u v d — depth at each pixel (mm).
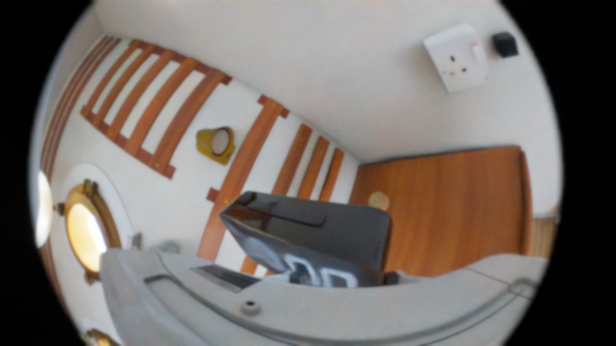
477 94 103
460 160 211
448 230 192
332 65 232
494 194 115
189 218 292
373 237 71
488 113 106
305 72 272
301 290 53
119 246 175
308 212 102
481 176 153
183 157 292
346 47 185
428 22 74
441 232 205
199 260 74
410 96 210
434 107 195
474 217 147
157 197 257
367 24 130
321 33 175
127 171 217
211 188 319
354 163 530
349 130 404
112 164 191
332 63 228
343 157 492
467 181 184
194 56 281
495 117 96
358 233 75
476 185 161
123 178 210
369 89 248
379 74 206
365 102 285
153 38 190
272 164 392
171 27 170
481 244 112
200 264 68
